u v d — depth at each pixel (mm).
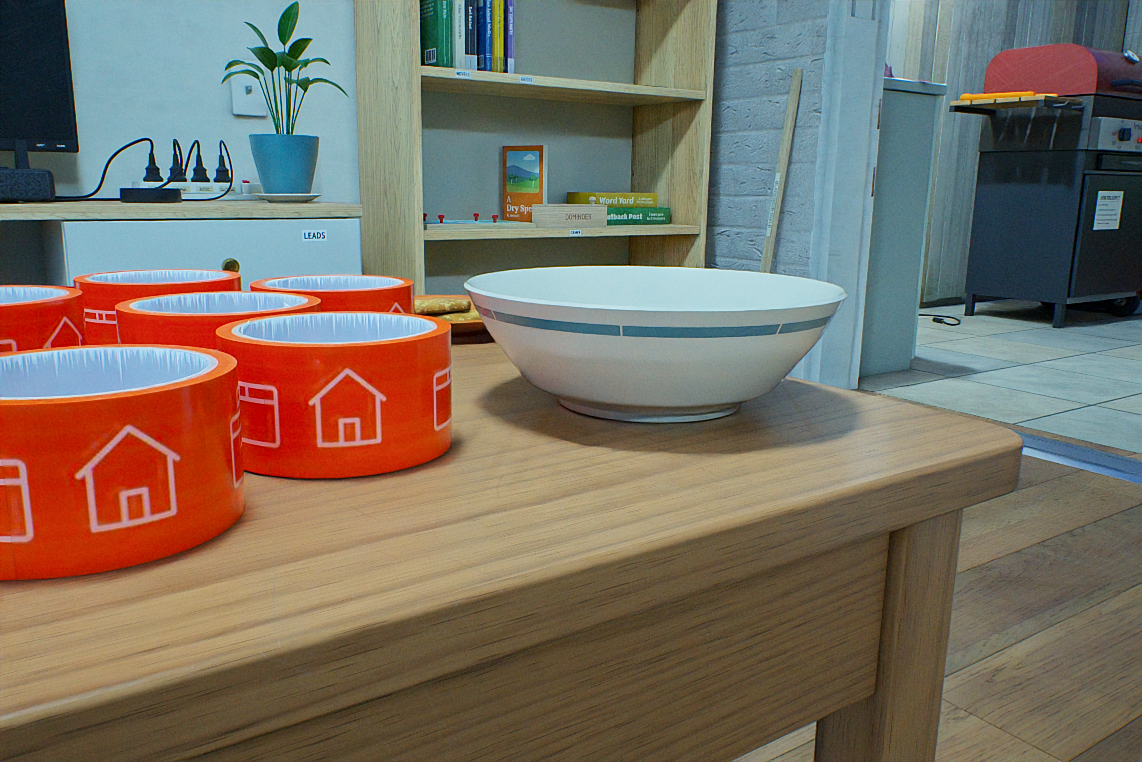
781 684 390
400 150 1966
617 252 2640
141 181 1928
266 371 335
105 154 1881
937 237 4179
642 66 2523
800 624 390
